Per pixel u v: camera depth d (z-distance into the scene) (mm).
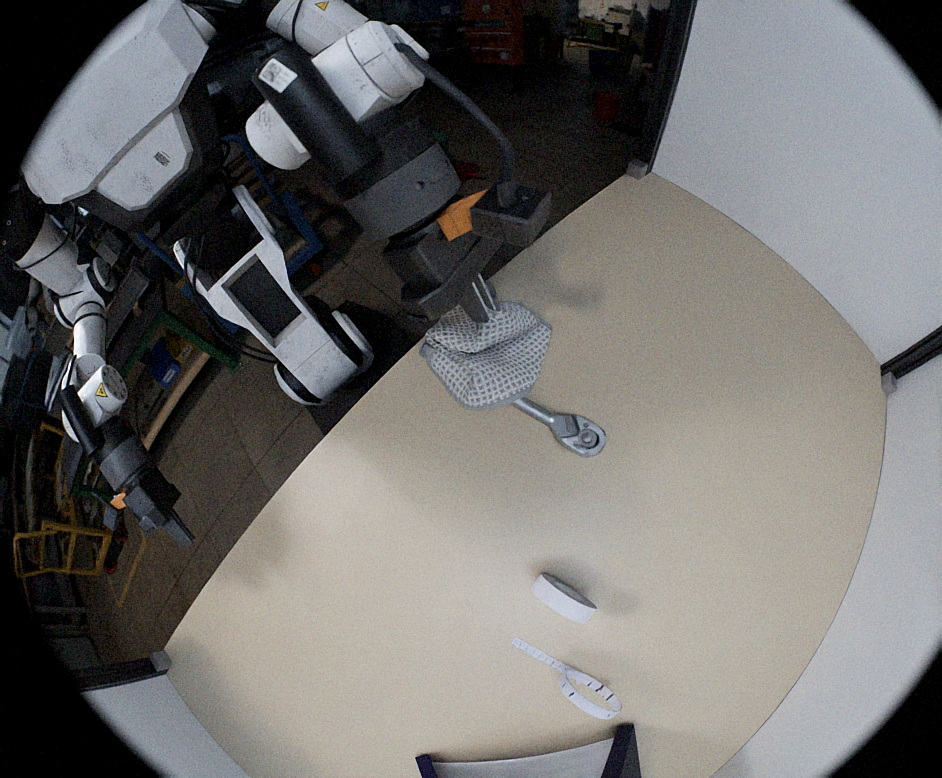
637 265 465
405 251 215
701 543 301
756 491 316
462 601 296
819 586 234
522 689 245
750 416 357
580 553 312
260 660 242
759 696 175
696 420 362
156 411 987
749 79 242
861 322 374
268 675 232
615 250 479
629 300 438
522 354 396
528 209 173
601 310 432
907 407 253
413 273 235
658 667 239
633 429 364
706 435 354
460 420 380
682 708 201
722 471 333
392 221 191
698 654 237
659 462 346
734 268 465
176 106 118
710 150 435
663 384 384
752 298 437
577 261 470
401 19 6480
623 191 551
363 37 91
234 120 1511
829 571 239
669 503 325
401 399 394
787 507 299
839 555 244
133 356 697
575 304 437
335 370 549
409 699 238
